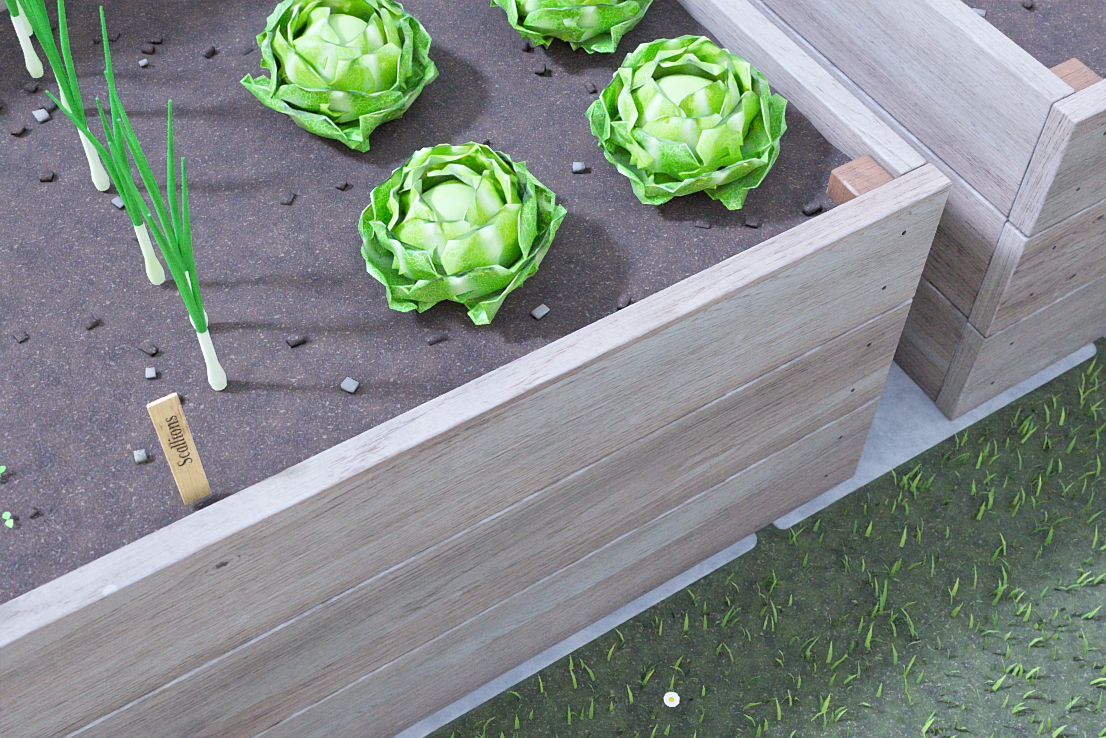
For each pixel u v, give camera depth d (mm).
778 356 1289
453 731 1425
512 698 1448
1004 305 1506
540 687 1456
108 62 1024
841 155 1306
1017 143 1371
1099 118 1308
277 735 1269
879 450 1649
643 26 1429
